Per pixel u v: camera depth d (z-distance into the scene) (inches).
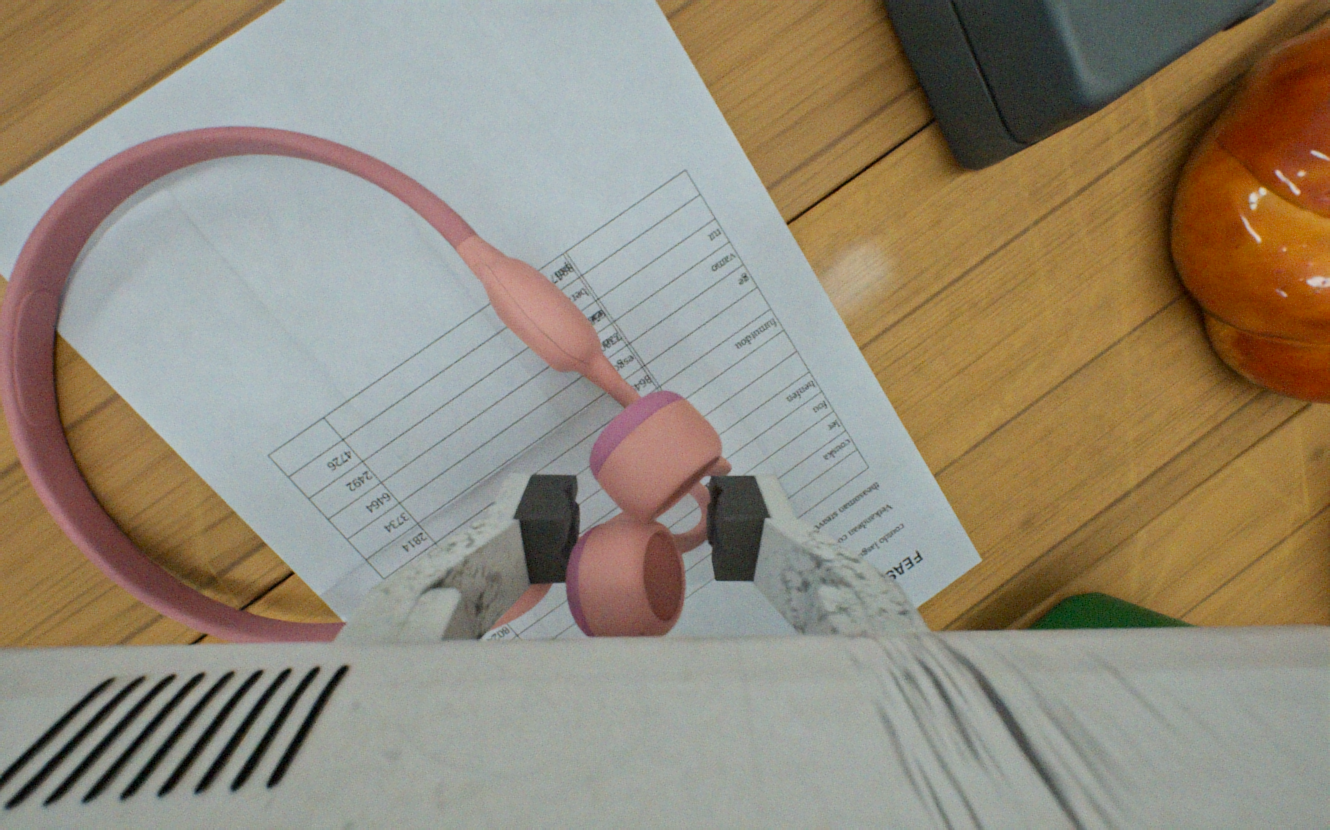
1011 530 5.71
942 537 5.56
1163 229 5.39
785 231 4.77
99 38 3.81
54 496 3.99
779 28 4.50
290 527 4.54
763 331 4.89
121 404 4.21
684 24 4.38
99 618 4.45
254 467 4.41
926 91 4.57
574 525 3.76
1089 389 5.56
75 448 4.21
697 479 3.48
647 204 4.55
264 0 3.92
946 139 4.71
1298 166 4.33
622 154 4.45
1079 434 5.64
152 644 4.55
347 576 4.68
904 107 4.78
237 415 4.33
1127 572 6.05
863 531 5.40
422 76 4.13
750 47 4.49
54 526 4.28
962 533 5.59
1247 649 2.01
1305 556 6.42
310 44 3.98
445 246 4.36
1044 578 5.88
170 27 3.86
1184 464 5.92
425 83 4.14
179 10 3.85
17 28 3.73
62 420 4.17
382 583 2.53
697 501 4.72
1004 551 5.74
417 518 4.69
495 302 3.48
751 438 5.05
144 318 4.11
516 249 4.45
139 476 4.32
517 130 4.30
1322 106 4.22
